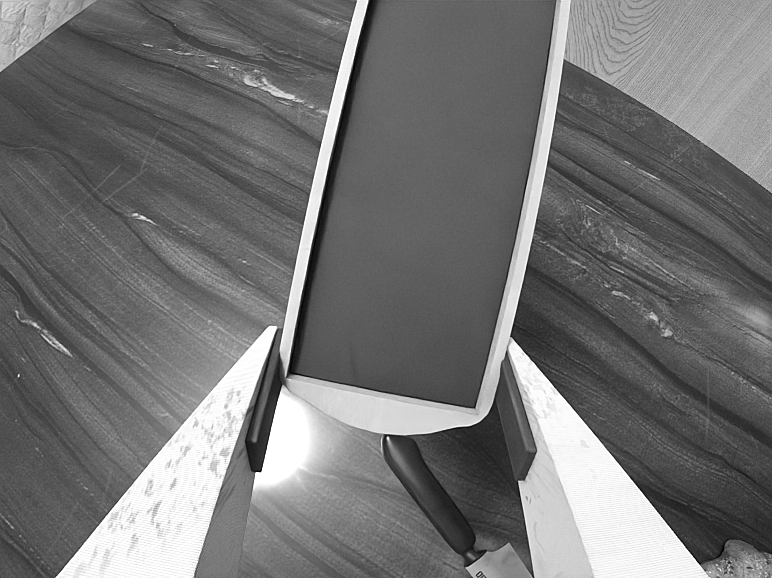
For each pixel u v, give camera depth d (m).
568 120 0.572
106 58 0.591
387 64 0.094
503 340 0.097
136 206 0.486
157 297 0.445
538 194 0.095
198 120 0.540
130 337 0.426
